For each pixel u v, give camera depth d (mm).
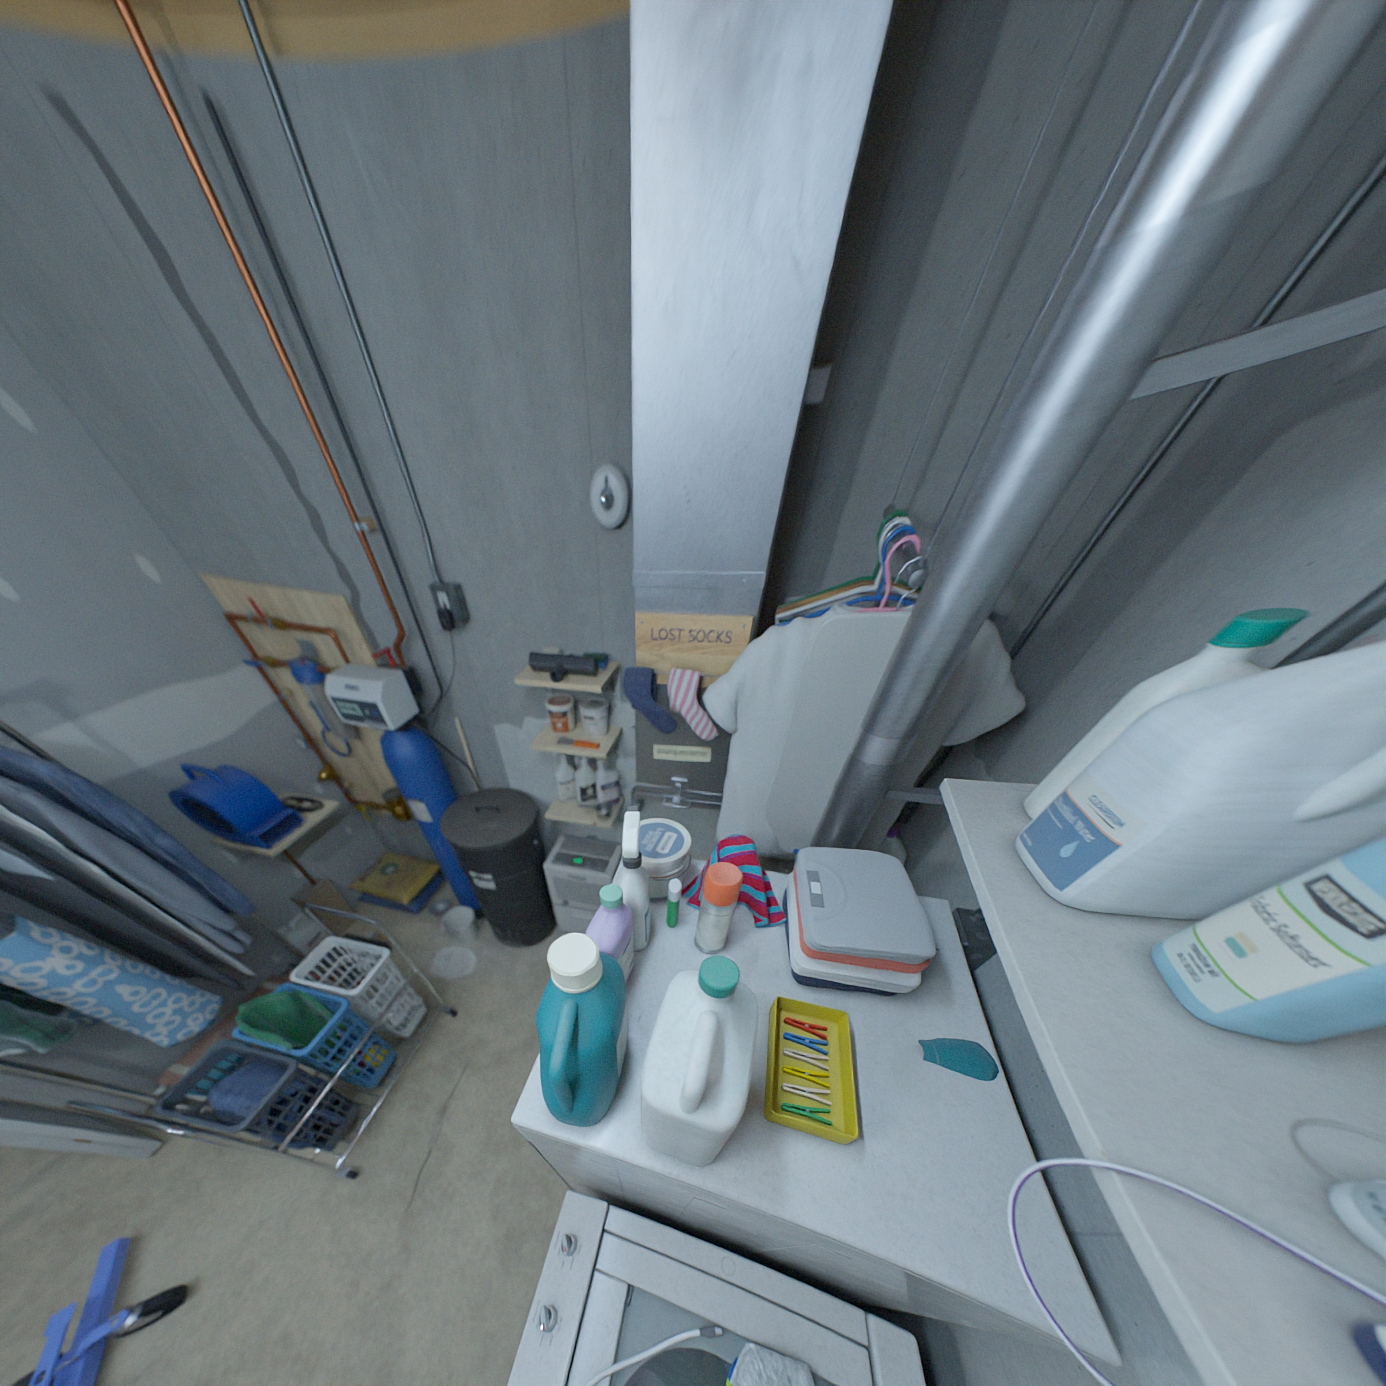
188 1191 1815
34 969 1319
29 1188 1881
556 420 1194
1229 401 837
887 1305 852
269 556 1700
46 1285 1687
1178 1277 331
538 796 2180
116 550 1684
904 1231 556
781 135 728
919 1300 674
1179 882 487
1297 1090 410
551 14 956
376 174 1073
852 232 940
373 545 1549
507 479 1305
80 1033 1802
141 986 1508
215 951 1711
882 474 1102
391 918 2731
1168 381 529
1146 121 859
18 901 1608
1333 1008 396
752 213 762
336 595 1702
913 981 707
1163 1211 353
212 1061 1517
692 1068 409
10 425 1517
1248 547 714
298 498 1527
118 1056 1914
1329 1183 370
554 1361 784
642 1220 916
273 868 2293
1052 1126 749
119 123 1180
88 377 1517
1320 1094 409
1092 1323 515
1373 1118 399
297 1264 1639
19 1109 1714
